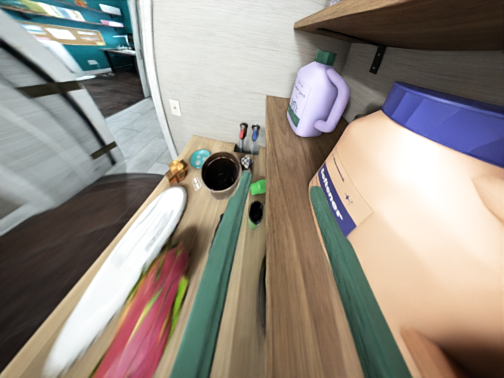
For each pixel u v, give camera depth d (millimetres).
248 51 475
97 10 2101
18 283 666
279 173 206
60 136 700
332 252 62
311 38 464
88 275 261
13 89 595
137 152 1050
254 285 251
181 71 496
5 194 705
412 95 77
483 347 73
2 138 619
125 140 1133
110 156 938
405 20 97
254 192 377
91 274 261
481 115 60
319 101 274
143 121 1427
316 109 281
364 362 51
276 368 93
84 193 831
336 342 101
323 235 69
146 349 203
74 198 819
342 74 505
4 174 659
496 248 58
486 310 64
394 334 92
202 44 461
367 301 53
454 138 65
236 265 260
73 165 775
